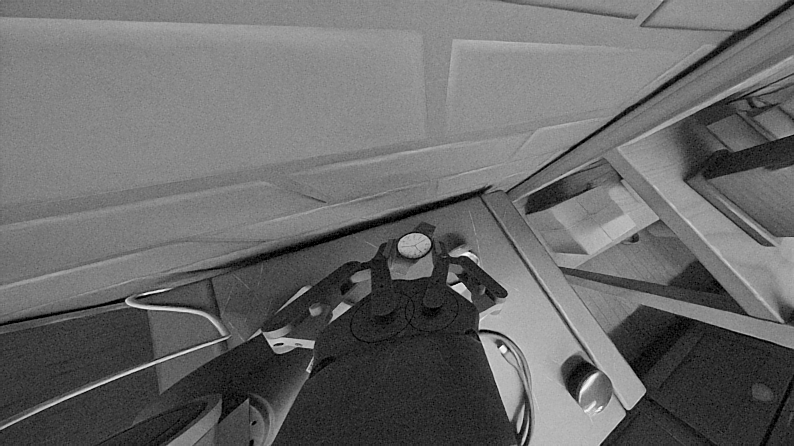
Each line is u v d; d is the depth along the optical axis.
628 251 1.215
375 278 0.107
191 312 0.175
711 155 0.258
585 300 1.016
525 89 0.104
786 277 0.198
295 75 0.057
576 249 0.454
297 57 0.053
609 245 0.603
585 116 0.179
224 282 0.192
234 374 0.123
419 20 0.055
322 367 0.064
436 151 0.134
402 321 0.085
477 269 0.136
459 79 0.081
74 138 0.052
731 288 0.194
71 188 0.066
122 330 0.203
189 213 0.103
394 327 0.082
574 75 0.108
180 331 0.172
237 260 0.226
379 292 0.096
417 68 0.069
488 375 0.060
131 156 0.063
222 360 0.127
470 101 0.097
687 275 1.248
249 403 0.106
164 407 0.103
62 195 0.067
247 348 0.142
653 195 0.213
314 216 0.176
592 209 0.481
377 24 0.053
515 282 0.261
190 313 0.178
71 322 0.180
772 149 0.201
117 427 0.174
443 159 0.152
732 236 0.205
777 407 0.604
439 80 0.079
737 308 0.204
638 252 1.231
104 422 0.170
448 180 0.213
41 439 0.145
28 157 0.053
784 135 0.250
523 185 0.423
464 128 0.121
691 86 0.151
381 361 0.051
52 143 0.052
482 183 0.306
